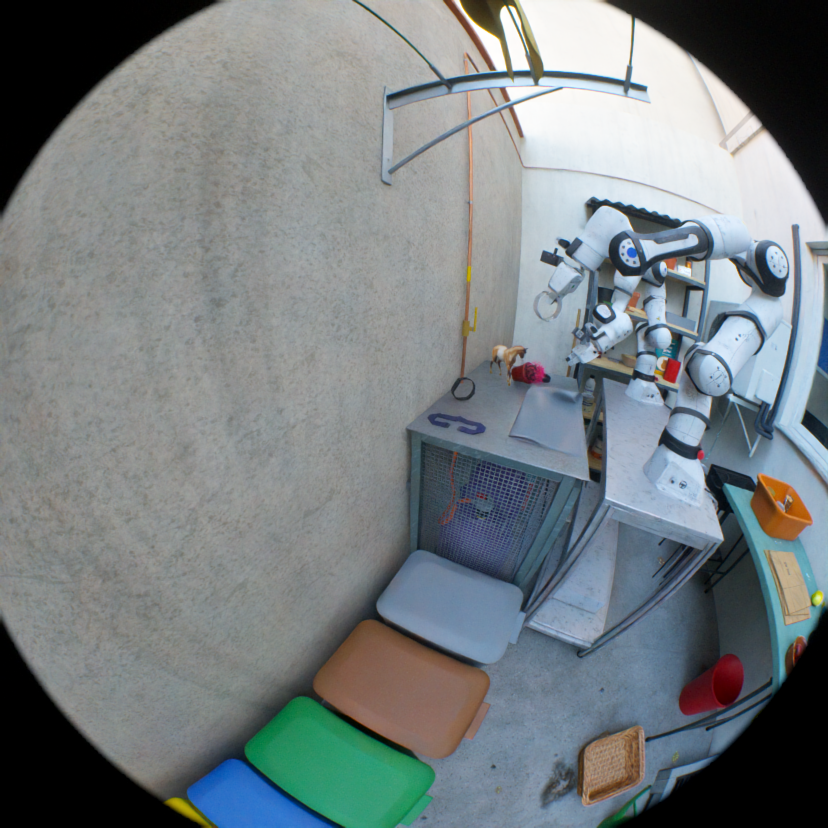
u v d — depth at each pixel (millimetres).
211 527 264
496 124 750
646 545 1160
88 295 96
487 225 894
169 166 106
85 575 100
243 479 302
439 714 330
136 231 114
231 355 254
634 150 801
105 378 133
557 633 750
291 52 96
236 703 274
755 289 202
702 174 543
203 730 171
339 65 160
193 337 208
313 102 182
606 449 682
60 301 71
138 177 85
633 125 664
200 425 238
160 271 154
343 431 469
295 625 440
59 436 92
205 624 246
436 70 174
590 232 453
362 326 443
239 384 273
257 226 225
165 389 193
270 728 251
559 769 261
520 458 552
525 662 751
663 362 1335
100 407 132
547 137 1099
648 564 1038
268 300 276
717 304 884
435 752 247
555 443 597
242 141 152
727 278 823
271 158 193
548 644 805
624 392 1121
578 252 497
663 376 1299
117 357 140
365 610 747
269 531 355
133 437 168
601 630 706
